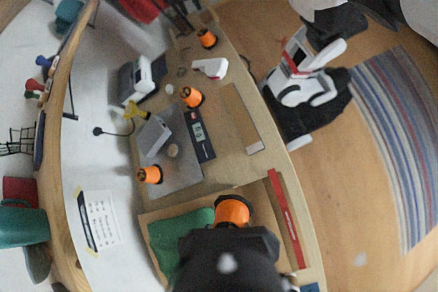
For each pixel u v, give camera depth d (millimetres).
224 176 504
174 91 592
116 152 616
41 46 325
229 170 500
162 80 666
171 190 528
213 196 438
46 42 347
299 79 666
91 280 287
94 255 345
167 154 551
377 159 923
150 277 477
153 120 524
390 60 863
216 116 539
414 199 681
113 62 761
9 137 209
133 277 419
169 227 434
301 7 314
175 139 544
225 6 1684
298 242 387
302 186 1164
